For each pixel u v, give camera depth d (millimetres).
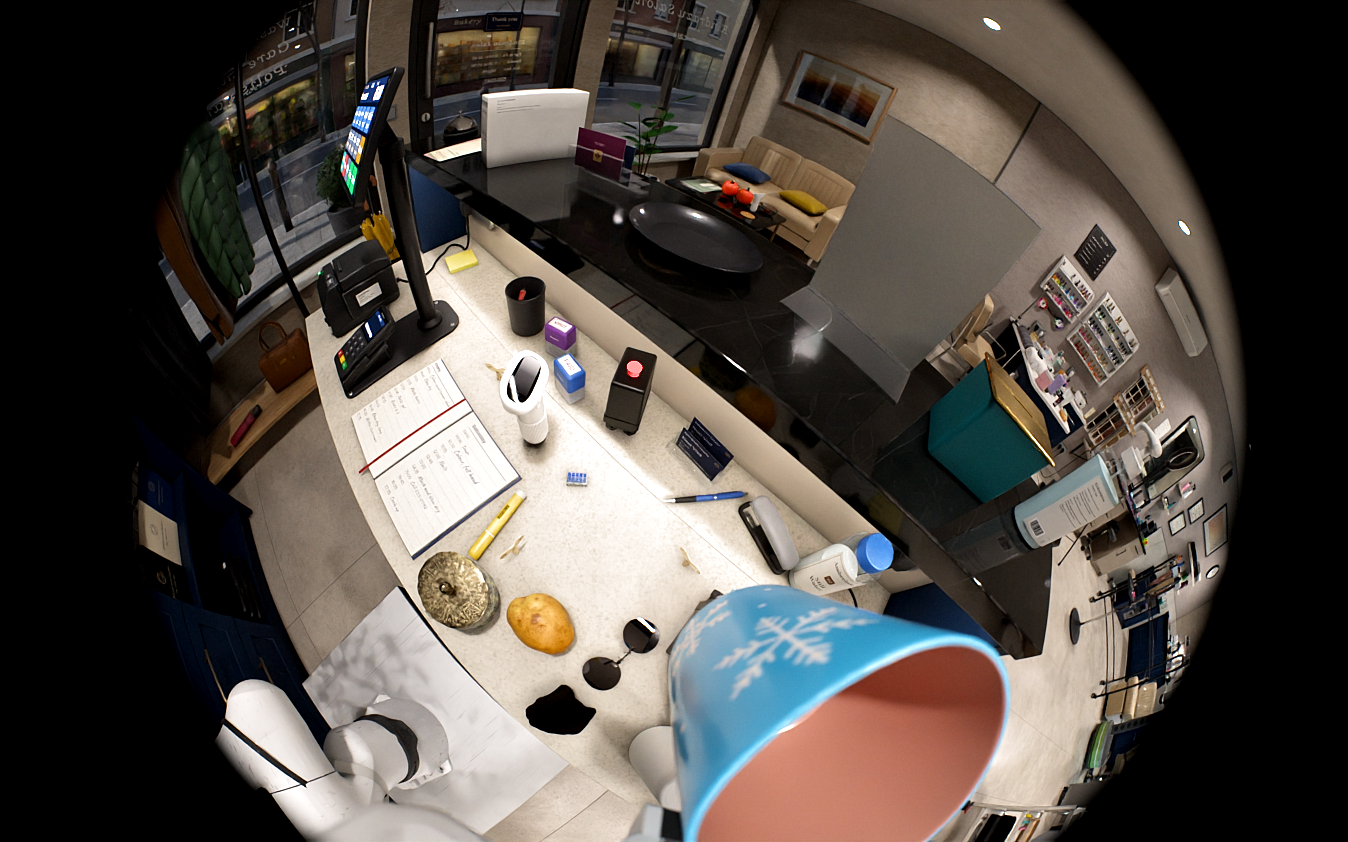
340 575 783
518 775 324
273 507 759
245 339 736
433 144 463
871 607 489
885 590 512
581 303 620
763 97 2351
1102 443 1656
